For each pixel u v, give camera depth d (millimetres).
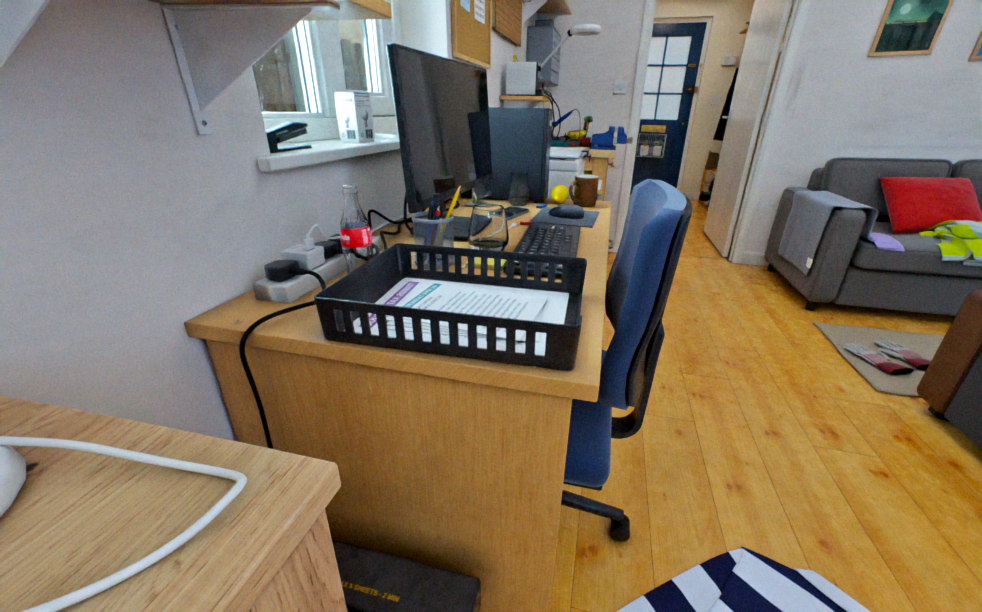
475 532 667
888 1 2469
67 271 482
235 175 676
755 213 3067
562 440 551
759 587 1002
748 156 3029
